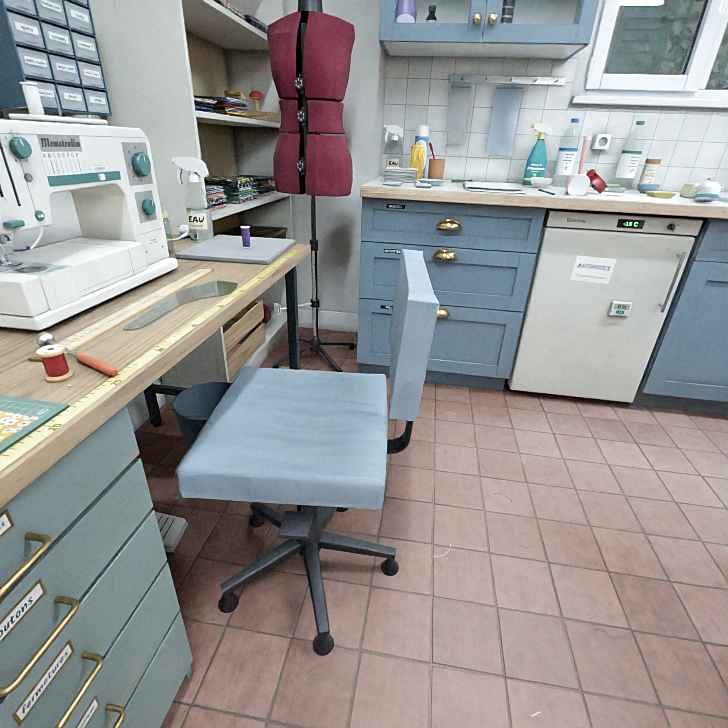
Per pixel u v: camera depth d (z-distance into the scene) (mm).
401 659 975
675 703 915
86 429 490
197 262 1085
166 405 1850
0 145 587
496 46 1726
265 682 921
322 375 1108
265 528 1284
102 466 565
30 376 552
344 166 1787
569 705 904
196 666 942
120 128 806
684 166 2007
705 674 969
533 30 1634
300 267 2525
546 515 1374
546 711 893
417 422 1808
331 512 1229
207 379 1772
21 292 630
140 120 1353
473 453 1638
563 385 1949
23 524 456
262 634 1009
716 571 1212
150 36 1245
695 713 902
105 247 823
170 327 711
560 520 1358
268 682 921
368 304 1907
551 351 1884
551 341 1864
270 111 2124
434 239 1738
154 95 1314
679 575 1197
